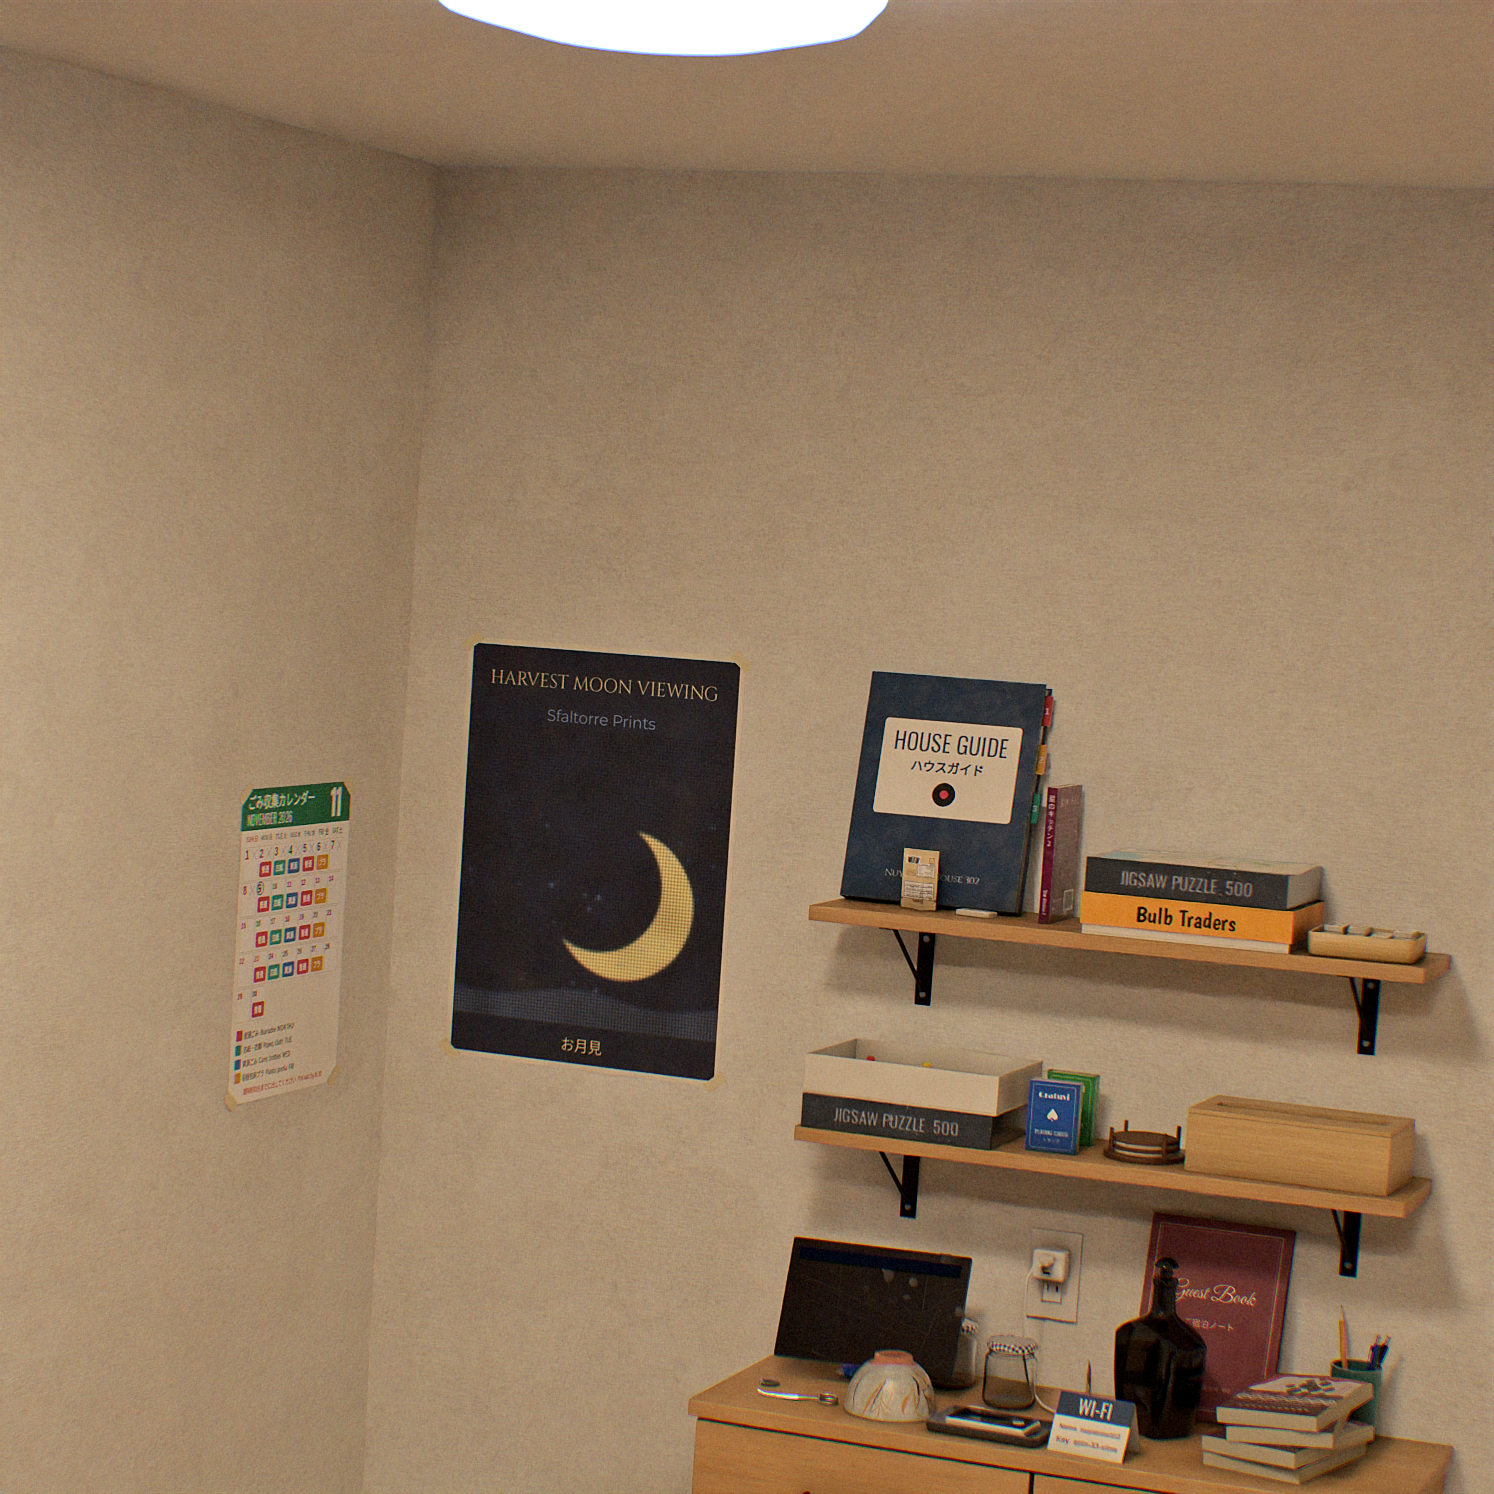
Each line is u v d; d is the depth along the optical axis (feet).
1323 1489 13.396
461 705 15.848
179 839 14.149
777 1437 14.112
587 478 15.577
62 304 13.006
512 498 15.719
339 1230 15.753
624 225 15.472
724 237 15.294
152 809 13.931
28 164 12.708
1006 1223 14.946
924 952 15.032
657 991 15.522
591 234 15.533
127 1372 14.082
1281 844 14.443
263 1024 14.930
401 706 15.917
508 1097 15.821
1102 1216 14.783
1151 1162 14.180
